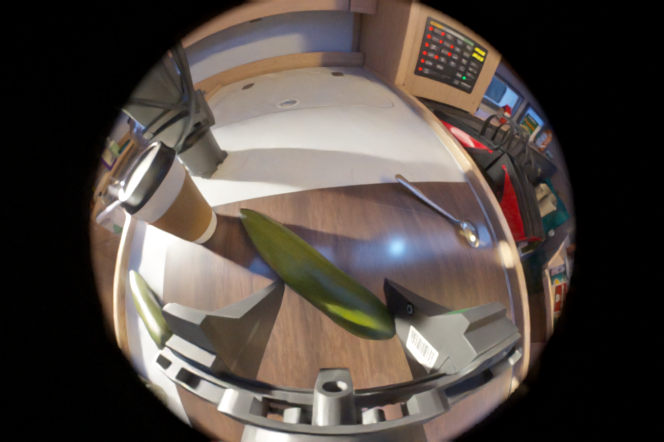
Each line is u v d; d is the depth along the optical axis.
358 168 0.202
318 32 0.352
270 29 0.298
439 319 0.056
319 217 0.167
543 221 0.634
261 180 0.192
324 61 0.433
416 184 0.190
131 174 0.065
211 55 0.311
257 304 0.080
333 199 0.177
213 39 0.243
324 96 0.300
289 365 0.110
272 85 0.354
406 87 0.349
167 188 0.080
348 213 0.170
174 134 0.104
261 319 0.082
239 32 0.265
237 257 0.148
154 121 0.072
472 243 0.151
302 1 0.156
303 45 0.403
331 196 0.178
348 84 0.345
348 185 0.185
